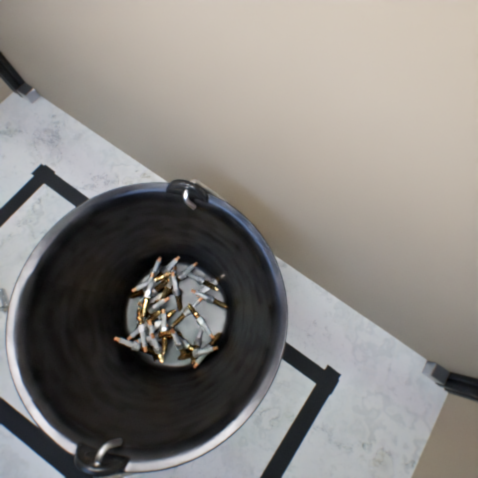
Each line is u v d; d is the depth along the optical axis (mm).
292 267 623
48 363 348
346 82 200
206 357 561
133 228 444
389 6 151
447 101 171
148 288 547
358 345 589
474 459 458
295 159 307
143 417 372
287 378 567
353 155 252
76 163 666
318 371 573
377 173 253
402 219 282
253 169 379
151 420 366
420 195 243
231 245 424
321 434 545
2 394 541
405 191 250
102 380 415
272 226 501
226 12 211
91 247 417
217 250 480
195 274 604
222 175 452
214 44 243
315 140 266
